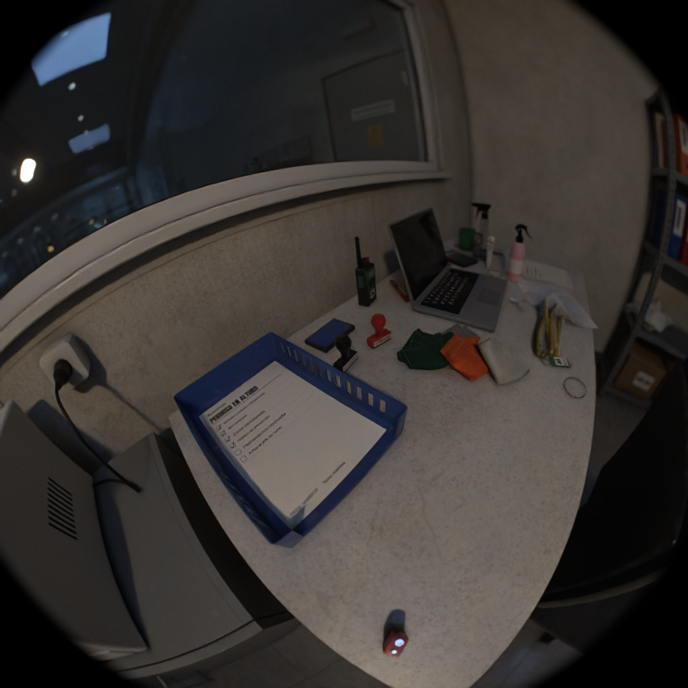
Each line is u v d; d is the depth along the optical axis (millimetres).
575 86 436
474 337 474
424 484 296
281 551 238
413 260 647
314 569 216
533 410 345
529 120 799
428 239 720
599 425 811
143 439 408
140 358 418
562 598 121
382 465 332
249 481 324
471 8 434
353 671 272
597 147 580
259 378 514
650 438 171
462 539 218
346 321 658
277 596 184
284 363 547
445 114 883
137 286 376
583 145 643
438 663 81
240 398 471
